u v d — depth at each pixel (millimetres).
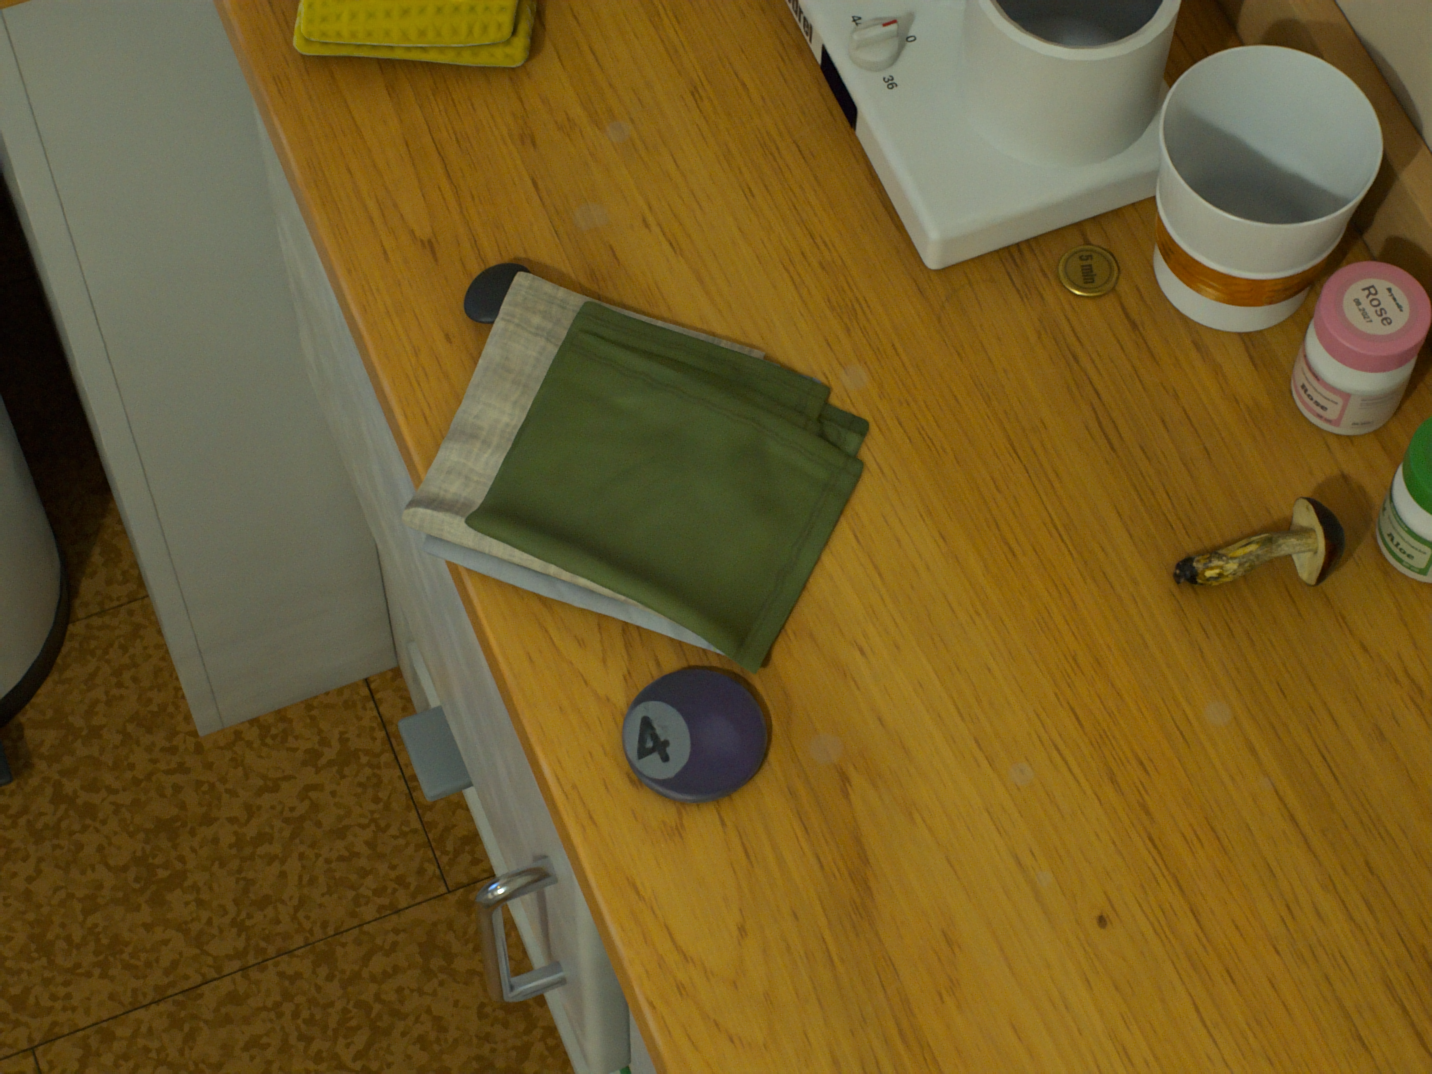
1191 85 1240
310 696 2168
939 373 1274
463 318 1284
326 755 2148
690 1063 1128
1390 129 1269
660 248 1303
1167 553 1234
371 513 1599
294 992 2063
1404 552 1215
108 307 1676
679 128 1333
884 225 1309
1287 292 1259
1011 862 1168
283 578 2008
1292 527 1229
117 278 1657
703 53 1353
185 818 2124
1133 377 1274
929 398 1268
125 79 1519
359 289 1291
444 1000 2062
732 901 1159
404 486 1391
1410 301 1215
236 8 1362
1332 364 1227
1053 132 1266
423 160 1323
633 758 1180
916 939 1152
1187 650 1212
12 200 2035
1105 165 1289
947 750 1190
